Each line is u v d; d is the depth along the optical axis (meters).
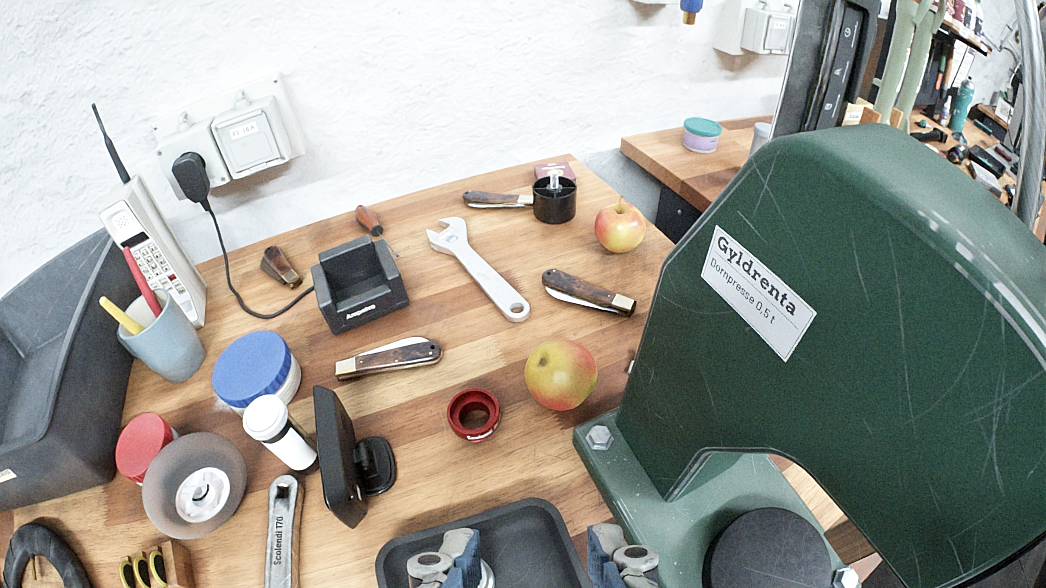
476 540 0.142
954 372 0.071
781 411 0.139
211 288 0.497
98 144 0.387
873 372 0.097
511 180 0.642
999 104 1.372
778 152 0.110
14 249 0.365
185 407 0.360
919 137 0.783
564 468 0.319
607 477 0.284
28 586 0.135
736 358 0.158
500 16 0.549
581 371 0.325
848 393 0.108
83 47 0.277
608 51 0.667
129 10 0.291
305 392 0.377
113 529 0.248
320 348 0.416
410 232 0.556
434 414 0.359
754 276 0.136
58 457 0.221
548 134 0.761
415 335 0.426
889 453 0.094
